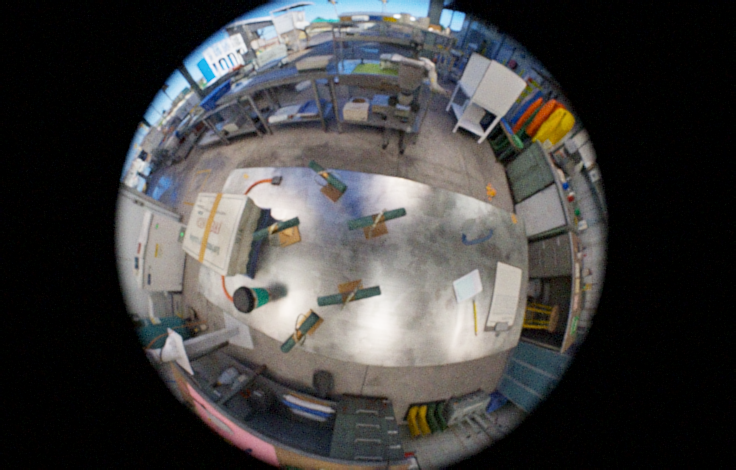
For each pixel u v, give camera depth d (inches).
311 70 36.15
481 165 64.84
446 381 38.22
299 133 70.14
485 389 33.00
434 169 62.67
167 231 36.24
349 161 63.51
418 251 18.84
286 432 18.90
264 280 17.91
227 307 16.53
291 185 21.52
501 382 30.65
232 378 27.05
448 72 81.83
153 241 26.44
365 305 17.24
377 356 15.40
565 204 21.92
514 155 53.69
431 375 39.92
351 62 39.47
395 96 38.28
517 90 23.39
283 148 67.40
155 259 27.41
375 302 17.32
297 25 95.68
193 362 25.50
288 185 21.54
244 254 15.94
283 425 22.08
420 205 20.46
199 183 65.81
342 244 19.16
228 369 29.83
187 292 46.58
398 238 19.30
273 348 43.38
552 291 31.86
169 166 82.64
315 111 60.95
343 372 41.64
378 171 61.95
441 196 20.86
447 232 19.44
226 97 36.52
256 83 36.77
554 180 27.26
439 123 73.06
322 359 43.10
